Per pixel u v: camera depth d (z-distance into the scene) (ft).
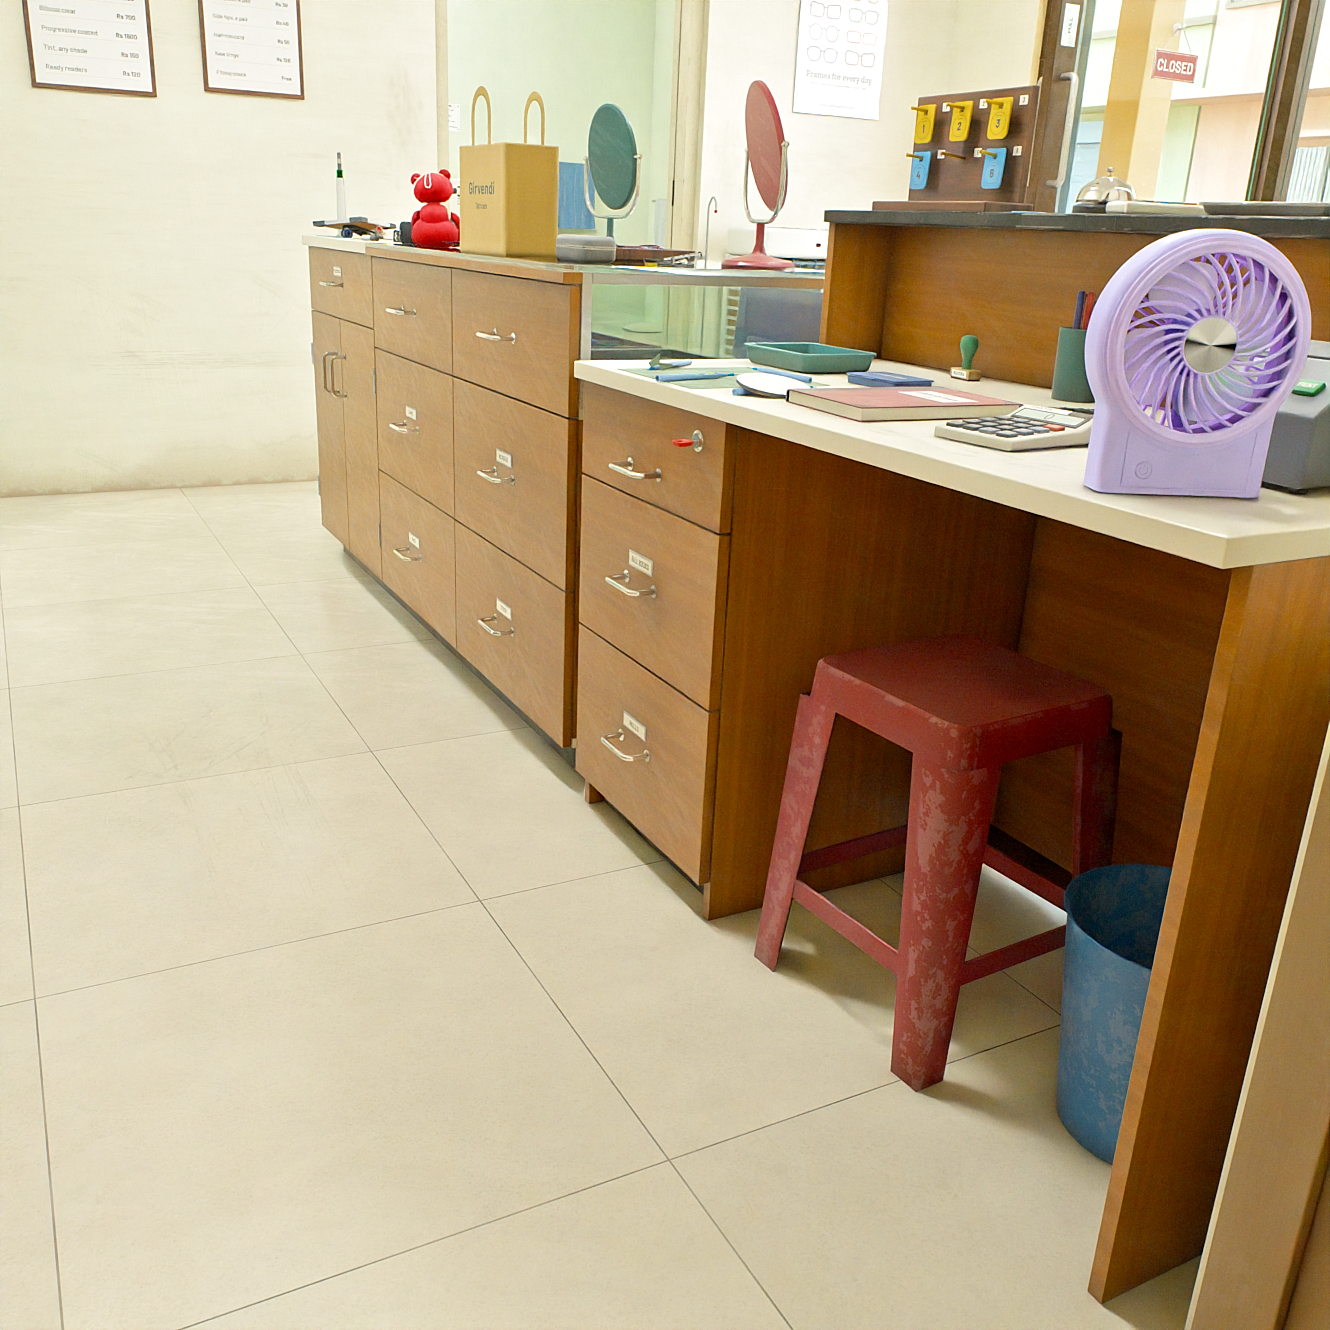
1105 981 4.280
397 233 9.613
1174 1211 3.933
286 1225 4.058
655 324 26.472
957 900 4.676
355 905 5.954
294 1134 4.459
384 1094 4.683
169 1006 5.140
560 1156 4.413
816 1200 4.266
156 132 13.355
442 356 8.225
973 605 6.133
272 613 10.215
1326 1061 2.843
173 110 13.366
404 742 7.825
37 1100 4.569
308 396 14.981
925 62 17.557
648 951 5.687
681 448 5.498
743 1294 3.876
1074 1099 4.567
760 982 5.491
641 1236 4.080
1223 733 3.257
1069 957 4.493
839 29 16.740
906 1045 4.851
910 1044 4.831
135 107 13.191
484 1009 5.215
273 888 6.071
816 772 5.182
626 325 26.722
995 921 6.072
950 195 6.339
